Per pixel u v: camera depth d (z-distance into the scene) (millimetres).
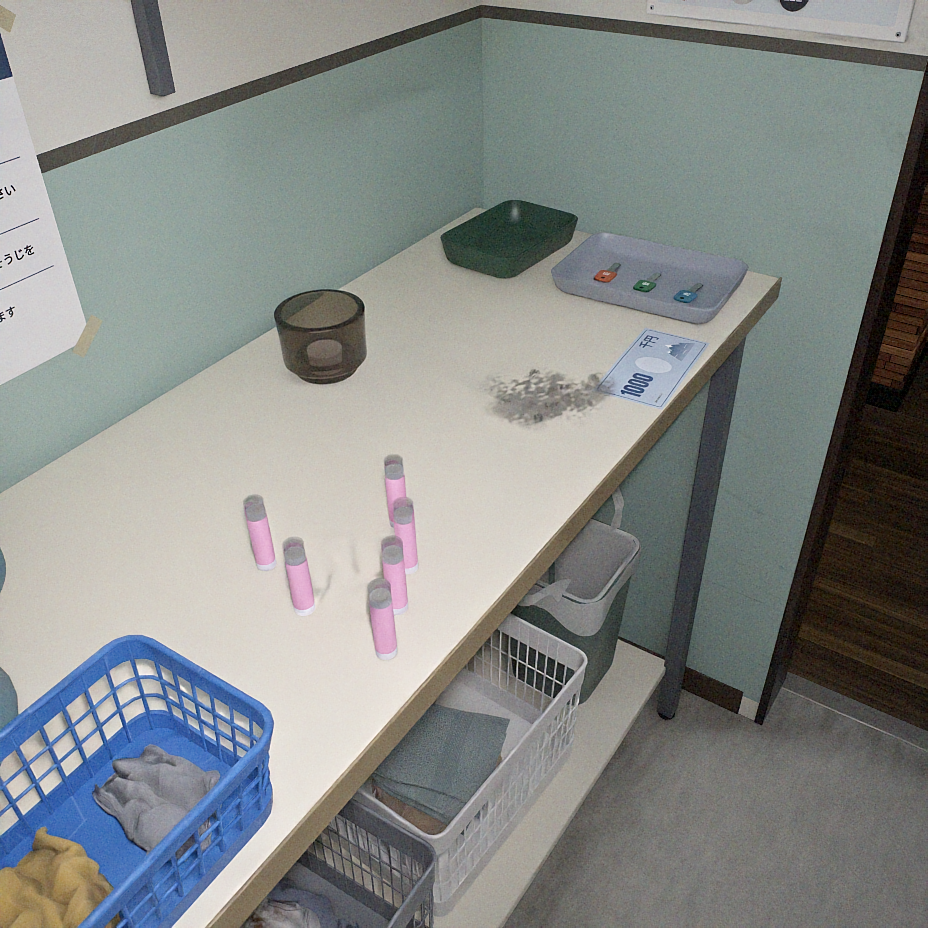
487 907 1243
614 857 1437
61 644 684
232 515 799
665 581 1583
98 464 864
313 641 680
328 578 733
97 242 849
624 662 1581
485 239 1245
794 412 1270
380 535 773
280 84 972
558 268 1127
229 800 572
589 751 1439
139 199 872
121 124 829
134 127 841
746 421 1322
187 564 750
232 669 660
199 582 733
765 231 1160
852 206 1082
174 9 835
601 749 1441
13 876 502
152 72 813
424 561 746
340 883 1254
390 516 774
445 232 1189
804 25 999
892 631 1793
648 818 1490
